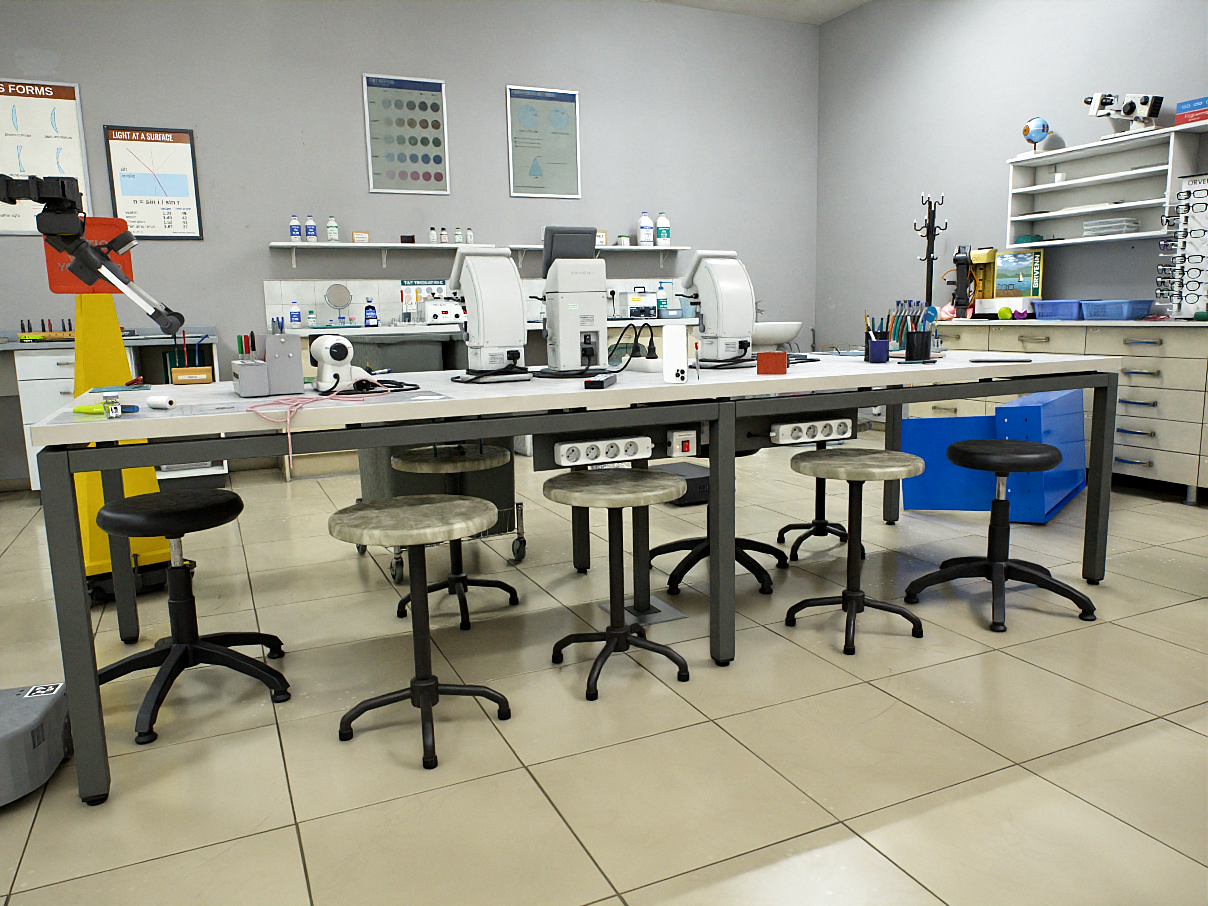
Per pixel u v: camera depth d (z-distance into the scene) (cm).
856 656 238.3
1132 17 463.8
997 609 254.7
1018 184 519.6
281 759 189.7
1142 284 471.4
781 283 705.9
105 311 295.0
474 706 213.3
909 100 610.3
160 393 226.5
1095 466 288.1
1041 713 203.0
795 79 685.8
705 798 170.9
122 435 165.5
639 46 627.7
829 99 685.2
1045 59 512.3
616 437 218.4
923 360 268.9
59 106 488.0
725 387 220.4
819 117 697.8
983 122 555.7
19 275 491.2
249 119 529.1
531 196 607.9
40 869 153.4
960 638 249.4
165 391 232.5
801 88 689.2
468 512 192.4
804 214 706.3
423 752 184.8
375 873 150.2
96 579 292.2
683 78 645.5
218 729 204.4
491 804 170.5
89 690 169.4
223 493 224.3
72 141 492.7
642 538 272.1
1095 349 434.8
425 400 191.8
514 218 606.2
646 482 221.7
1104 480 287.1
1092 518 290.7
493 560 339.1
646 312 615.1
